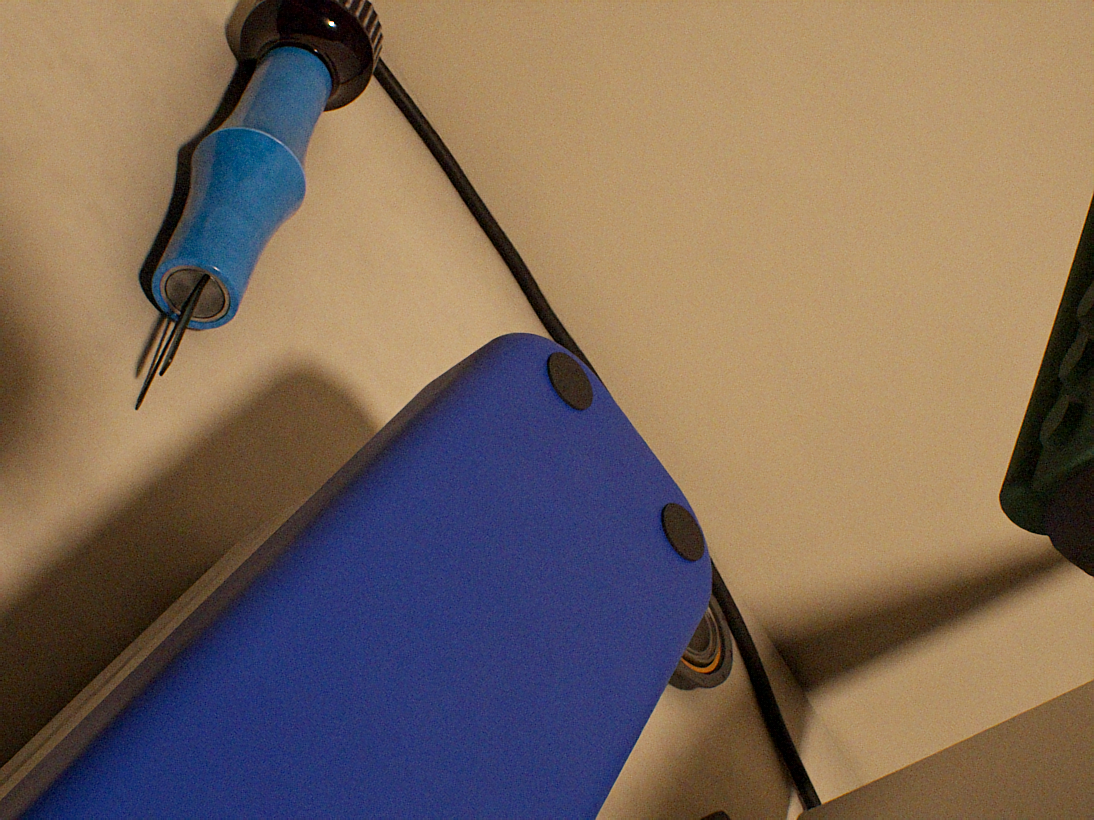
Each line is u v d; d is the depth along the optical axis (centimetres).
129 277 31.9
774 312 41.9
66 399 29.0
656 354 43.6
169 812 16.4
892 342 40.8
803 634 44.1
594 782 21.8
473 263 42.0
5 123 31.2
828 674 44.2
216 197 32.2
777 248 41.4
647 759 37.2
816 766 42.8
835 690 44.2
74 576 27.2
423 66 44.0
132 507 29.0
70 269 30.7
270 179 33.0
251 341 33.8
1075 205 38.0
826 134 40.0
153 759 16.5
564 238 43.7
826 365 41.7
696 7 40.4
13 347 28.6
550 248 44.0
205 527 30.2
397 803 18.9
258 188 32.7
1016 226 38.7
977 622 42.0
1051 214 38.3
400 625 20.4
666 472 27.1
